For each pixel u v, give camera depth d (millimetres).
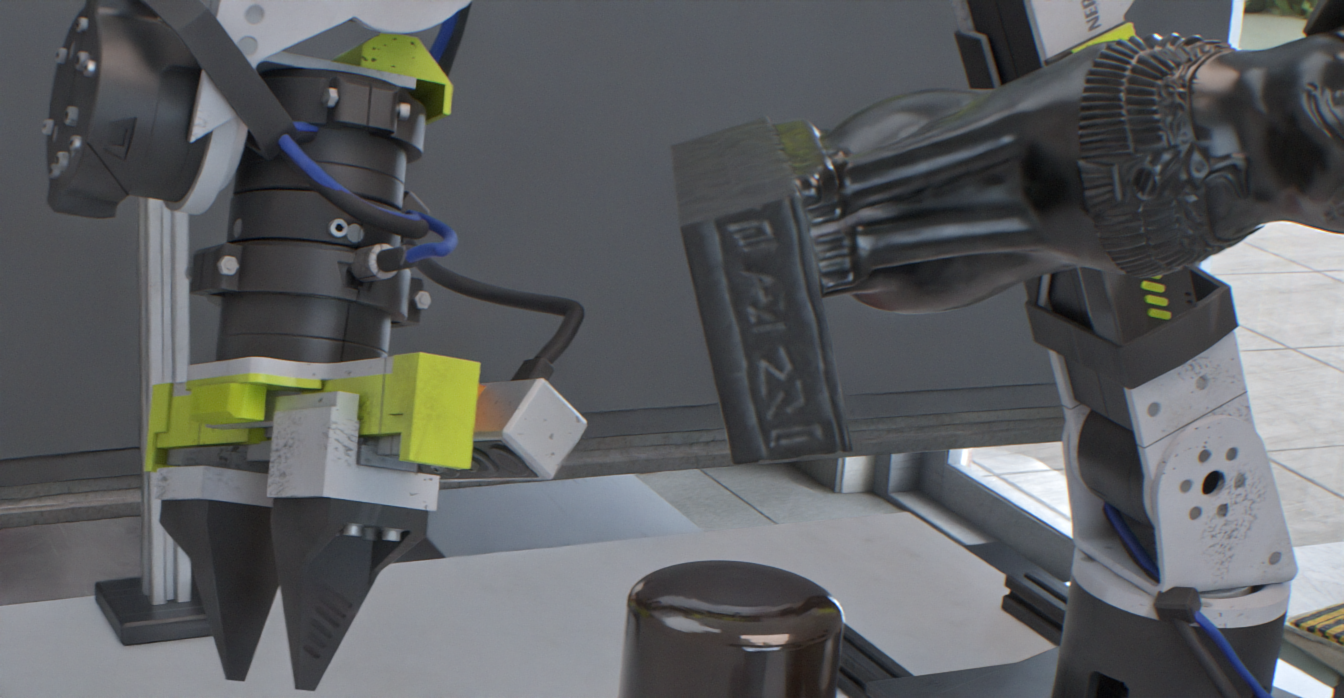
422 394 669
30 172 1652
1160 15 1849
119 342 1725
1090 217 379
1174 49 375
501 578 1203
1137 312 836
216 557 771
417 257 699
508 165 1751
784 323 358
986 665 1108
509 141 1743
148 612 1125
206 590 778
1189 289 839
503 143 1742
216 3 717
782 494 3850
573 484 2612
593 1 1713
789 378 361
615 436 1882
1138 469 882
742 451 368
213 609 776
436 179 1740
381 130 721
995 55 825
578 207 1781
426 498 710
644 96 1757
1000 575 1219
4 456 1737
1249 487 885
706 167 397
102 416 1746
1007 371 1953
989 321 1927
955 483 3727
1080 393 903
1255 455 879
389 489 703
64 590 2814
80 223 1678
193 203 729
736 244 354
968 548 1263
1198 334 846
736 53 1762
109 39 697
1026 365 1956
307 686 734
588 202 1781
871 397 1933
